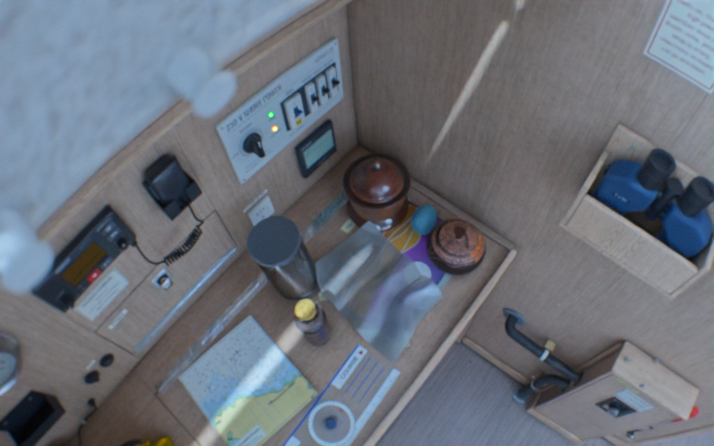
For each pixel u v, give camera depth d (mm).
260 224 807
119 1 100
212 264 898
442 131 906
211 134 701
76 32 93
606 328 1029
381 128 1041
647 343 959
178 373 823
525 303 1203
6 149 95
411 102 901
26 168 108
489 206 990
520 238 1000
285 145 883
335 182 1092
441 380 1662
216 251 887
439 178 1037
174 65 145
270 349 864
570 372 1216
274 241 790
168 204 648
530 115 726
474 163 915
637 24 493
